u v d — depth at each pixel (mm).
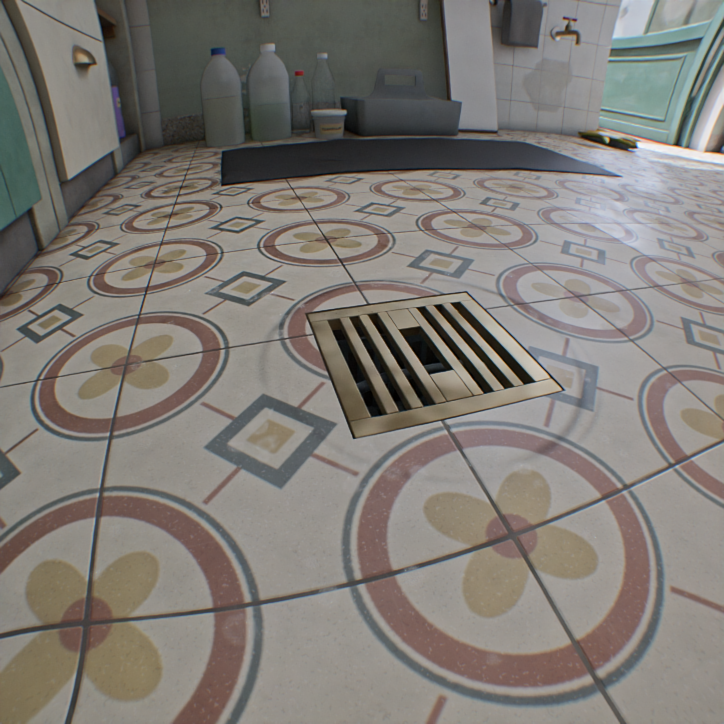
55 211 591
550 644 146
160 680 136
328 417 264
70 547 183
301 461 235
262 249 488
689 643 139
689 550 172
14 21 473
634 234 564
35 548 179
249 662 146
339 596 171
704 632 142
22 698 128
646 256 492
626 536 184
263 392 283
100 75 781
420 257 462
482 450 239
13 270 463
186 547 189
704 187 990
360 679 141
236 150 1104
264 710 130
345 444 245
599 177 916
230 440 248
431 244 494
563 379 289
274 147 1103
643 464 221
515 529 195
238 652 149
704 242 564
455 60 1351
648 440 236
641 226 602
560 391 280
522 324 349
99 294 411
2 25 450
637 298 392
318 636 156
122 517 201
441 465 231
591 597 160
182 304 385
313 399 277
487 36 1336
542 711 125
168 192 757
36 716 124
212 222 581
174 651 147
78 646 143
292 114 1447
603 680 131
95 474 223
